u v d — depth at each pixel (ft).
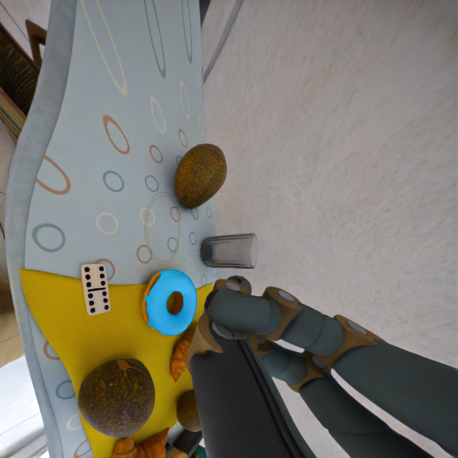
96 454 0.475
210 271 1.071
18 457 1.906
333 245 0.768
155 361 0.733
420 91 0.621
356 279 0.712
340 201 0.714
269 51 0.885
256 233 1.091
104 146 0.343
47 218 0.283
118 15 0.361
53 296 0.333
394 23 0.667
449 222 0.580
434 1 0.635
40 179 0.262
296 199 0.858
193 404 0.847
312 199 0.795
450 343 0.599
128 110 0.379
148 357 0.687
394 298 0.640
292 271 0.970
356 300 0.721
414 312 0.620
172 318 0.626
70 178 0.300
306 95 0.782
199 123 0.668
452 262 0.580
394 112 0.641
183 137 0.589
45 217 0.279
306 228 0.859
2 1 1.632
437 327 0.603
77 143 0.299
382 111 0.654
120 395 0.314
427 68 0.621
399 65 0.649
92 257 0.412
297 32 0.819
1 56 1.258
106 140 0.344
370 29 0.694
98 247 0.420
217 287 0.186
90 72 0.316
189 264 0.843
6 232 0.251
